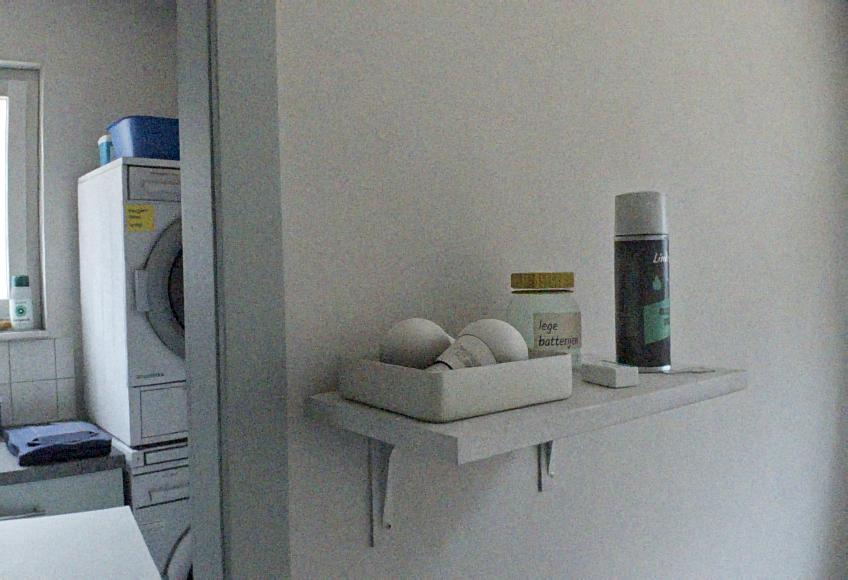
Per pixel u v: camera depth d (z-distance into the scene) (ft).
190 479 1.939
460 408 1.527
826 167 4.087
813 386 3.960
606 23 2.711
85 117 8.081
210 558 1.791
